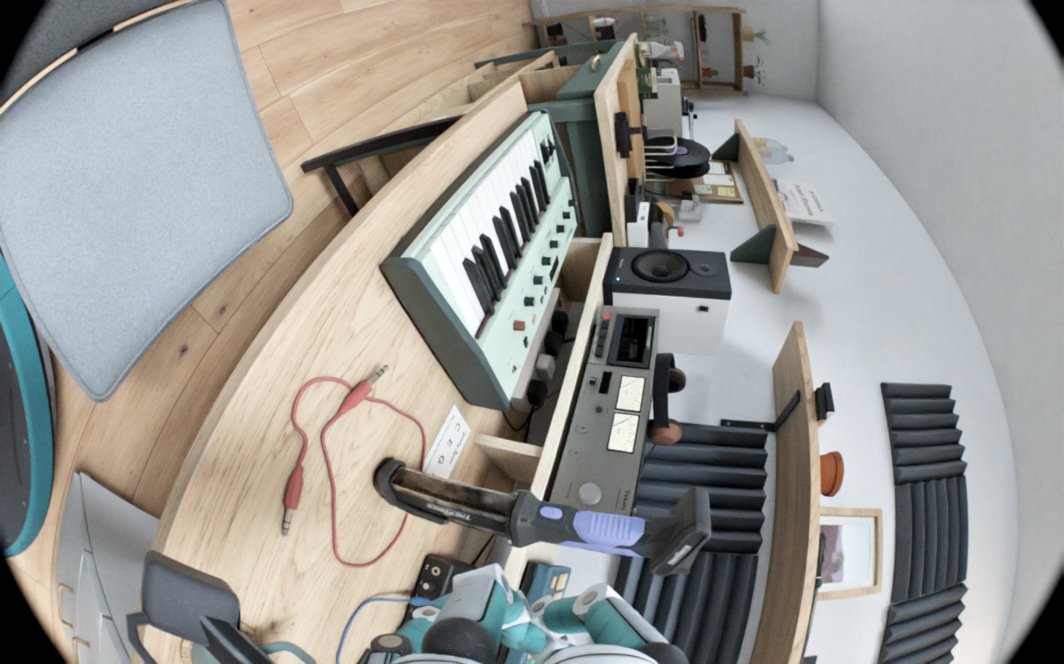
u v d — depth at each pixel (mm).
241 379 220
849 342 807
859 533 456
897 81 912
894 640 255
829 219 1078
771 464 682
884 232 1031
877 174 1295
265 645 158
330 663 243
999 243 470
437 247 376
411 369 426
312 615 244
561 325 812
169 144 263
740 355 893
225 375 723
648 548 276
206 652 102
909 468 500
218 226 365
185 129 277
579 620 106
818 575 374
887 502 501
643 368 630
